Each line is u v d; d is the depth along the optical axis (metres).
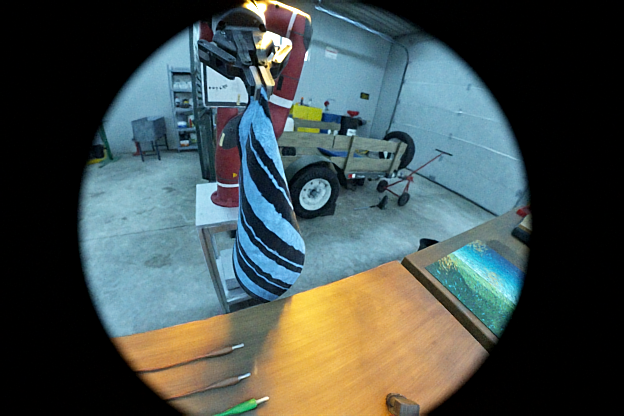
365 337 0.235
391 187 3.320
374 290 0.305
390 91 4.814
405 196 2.544
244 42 0.182
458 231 2.275
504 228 0.600
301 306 0.266
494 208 3.030
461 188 3.590
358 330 0.243
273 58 0.194
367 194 2.861
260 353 0.204
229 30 0.189
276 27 0.515
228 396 0.160
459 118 3.325
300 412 0.157
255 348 0.208
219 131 0.652
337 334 0.236
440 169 3.964
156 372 0.162
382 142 2.059
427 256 0.399
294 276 0.309
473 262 0.396
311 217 2.011
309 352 0.212
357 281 0.319
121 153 3.372
